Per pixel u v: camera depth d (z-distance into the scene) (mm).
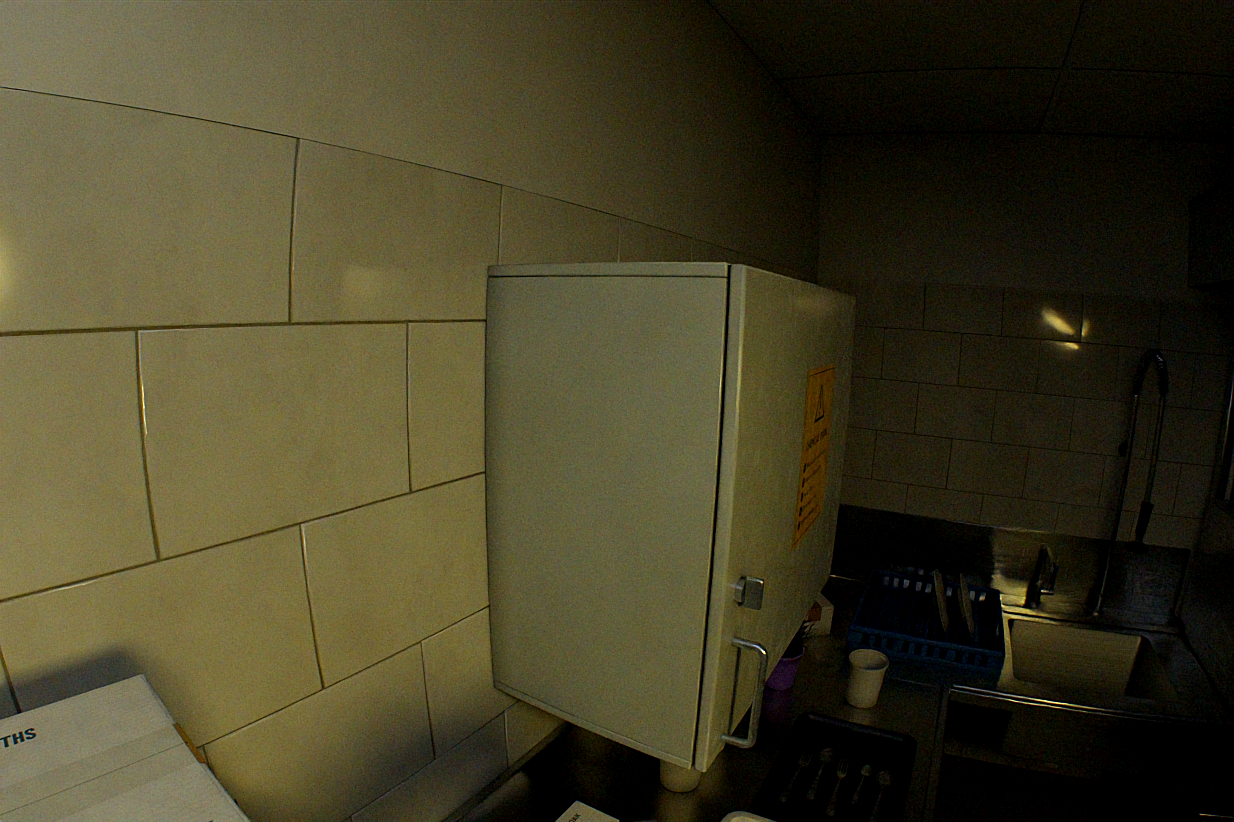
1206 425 1639
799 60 1575
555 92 844
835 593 2187
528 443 750
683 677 665
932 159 2084
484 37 704
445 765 746
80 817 194
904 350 2210
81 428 363
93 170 350
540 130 826
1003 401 2031
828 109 1968
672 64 1152
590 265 683
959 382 2111
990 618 1892
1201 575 1550
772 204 1778
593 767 1081
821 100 1886
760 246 1703
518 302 740
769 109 1706
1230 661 1221
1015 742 1505
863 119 2029
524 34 768
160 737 269
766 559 768
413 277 661
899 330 2214
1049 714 1361
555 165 865
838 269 2314
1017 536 2008
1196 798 1154
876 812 1061
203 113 423
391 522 660
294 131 505
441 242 692
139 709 287
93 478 372
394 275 637
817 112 2012
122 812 207
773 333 695
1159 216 1676
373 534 637
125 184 375
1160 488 1738
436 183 674
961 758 2138
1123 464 1809
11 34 272
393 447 657
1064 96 1499
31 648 318
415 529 693
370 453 629
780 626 895
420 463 694
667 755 685
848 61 1540
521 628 787
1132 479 1793
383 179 607
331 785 576
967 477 2116
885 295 2230
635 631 693
